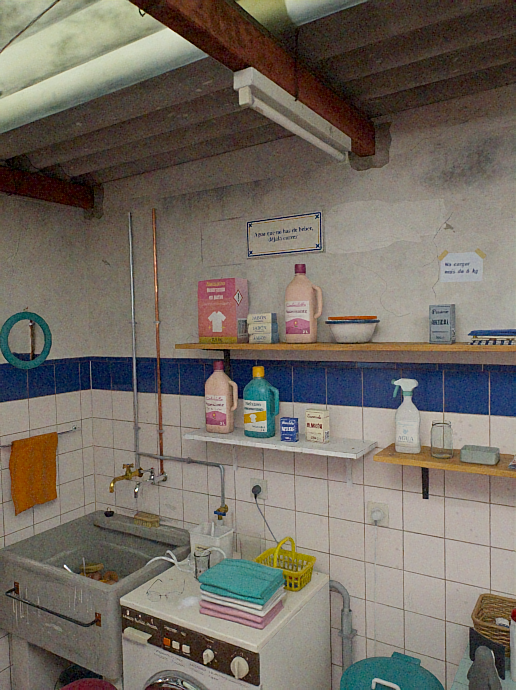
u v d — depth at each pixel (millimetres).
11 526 2500
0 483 2453
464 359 1888
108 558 2823
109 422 2834
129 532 2671
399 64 1581
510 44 1545
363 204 2049
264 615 1766
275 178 2243
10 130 2128
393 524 2053
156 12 1054
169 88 1751
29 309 2575
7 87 1665
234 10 1216
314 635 2008
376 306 2044
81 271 2836
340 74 1648
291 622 1853
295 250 2197
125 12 1354
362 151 1959
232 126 2067
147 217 2623
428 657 2009
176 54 1523
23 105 1862
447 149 1882
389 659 1950
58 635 2168
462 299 1881
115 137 2142
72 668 2541
